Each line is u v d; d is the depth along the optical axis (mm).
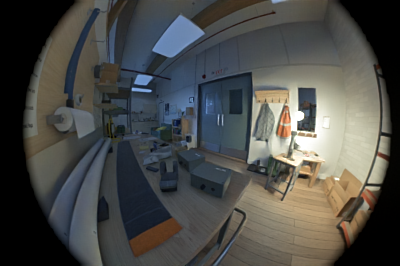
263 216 737
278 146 1680
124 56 2276
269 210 799
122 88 1010
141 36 1642
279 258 232
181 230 142
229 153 2620
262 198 1024
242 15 1184
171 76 4266
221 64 2384
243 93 2191
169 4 896
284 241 368
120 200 174
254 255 337
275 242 396
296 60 1173
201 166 355
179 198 246
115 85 670
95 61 370
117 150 531
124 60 2511
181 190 283
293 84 1339
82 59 188
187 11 1152
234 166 2040
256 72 1810
